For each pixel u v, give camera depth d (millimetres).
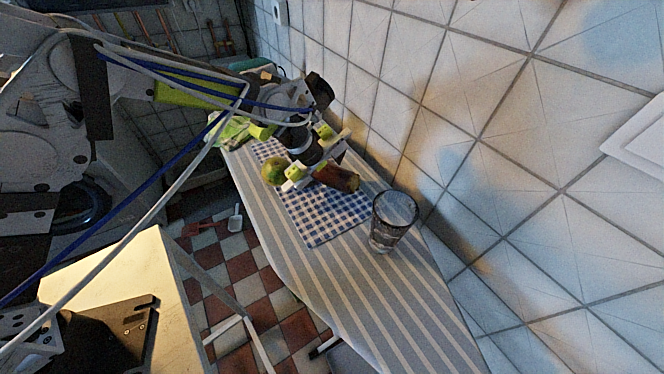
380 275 438
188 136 1768
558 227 368
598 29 259
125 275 405
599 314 361
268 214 525
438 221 604
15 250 188
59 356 270
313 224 508
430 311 398
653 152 242
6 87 142
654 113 237
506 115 375
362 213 532
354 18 595
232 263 1317
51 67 150
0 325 206
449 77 434
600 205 313
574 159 320
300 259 455
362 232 501
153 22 1251
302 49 911
